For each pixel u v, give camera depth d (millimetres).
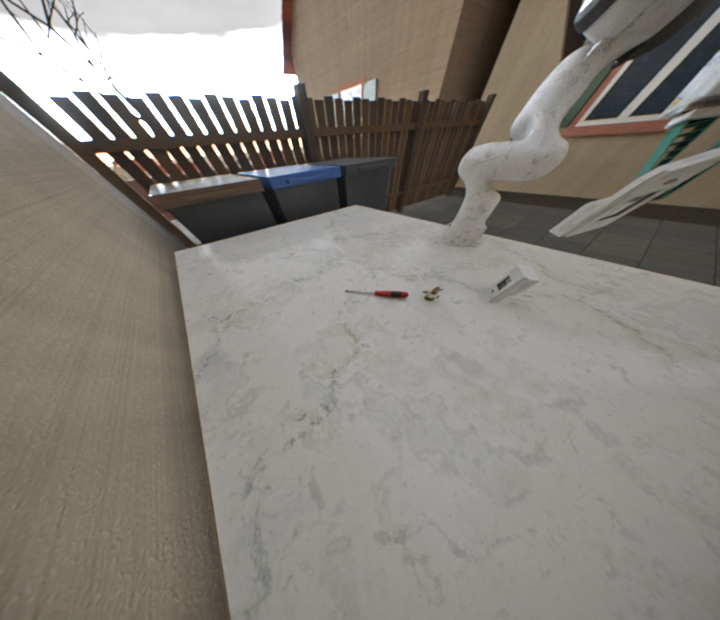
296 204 1266
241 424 307
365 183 1473
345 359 385
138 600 167
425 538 207
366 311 488
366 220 1046
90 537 171
